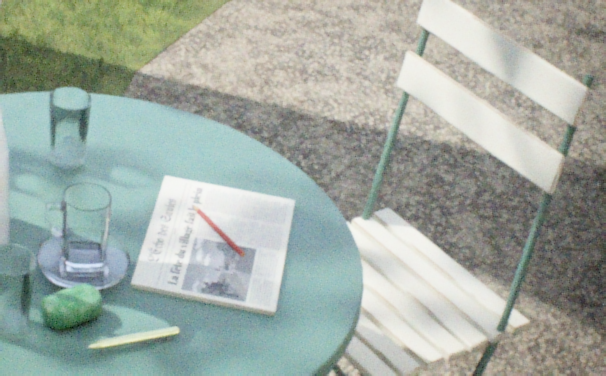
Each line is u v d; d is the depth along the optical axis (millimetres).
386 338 2801
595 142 4568
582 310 3858
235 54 4797
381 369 2726
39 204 2489
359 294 2374
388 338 2802
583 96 2739
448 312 2886
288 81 4687
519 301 3862
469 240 4067
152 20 4925
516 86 2846
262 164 2659
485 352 2857
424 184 4276
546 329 3776
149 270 2358
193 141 2699
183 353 2212
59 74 4575
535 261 4017
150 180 2581
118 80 4581
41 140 2651
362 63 4833
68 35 4783
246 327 2277
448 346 2800
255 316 2302
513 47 2857
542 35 5128
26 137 2654
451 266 3012
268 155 2686
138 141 2680
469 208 4197
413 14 5160
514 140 2842
